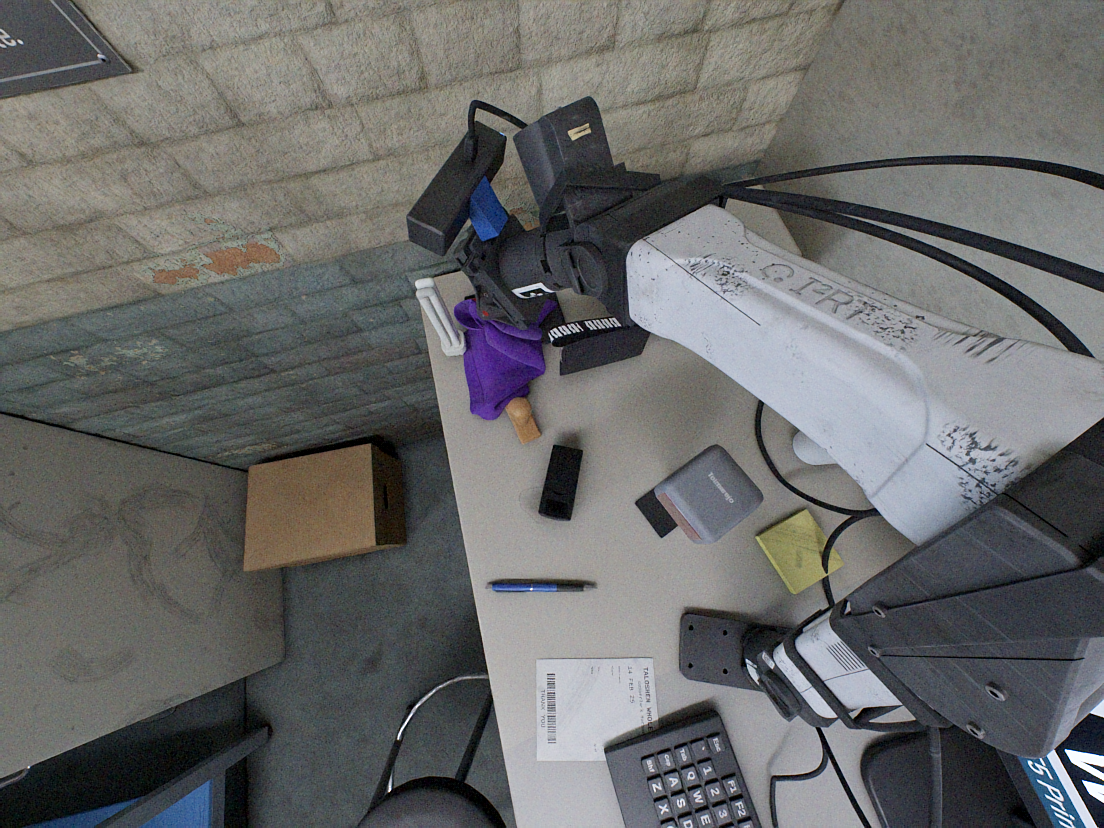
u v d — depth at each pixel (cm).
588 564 50.0
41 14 31.6
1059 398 11.5
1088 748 27.8
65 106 37.5
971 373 12.6
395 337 85.2
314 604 133.5
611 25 43.0
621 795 41.5
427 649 128.3
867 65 45.7
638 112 52.9
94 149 41.3
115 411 84.5
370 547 115.9
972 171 38.8
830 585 48.5
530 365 58.2
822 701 30.2
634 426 55.7
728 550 50.1
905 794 40.8
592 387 57.7
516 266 34.4
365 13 37.1
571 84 47.3
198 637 101.0
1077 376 11.8
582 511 52.1
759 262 18.2
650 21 43.4
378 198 54.5
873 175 48.3
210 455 116.2
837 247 55.7
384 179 52.3
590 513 52.0
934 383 12.6
